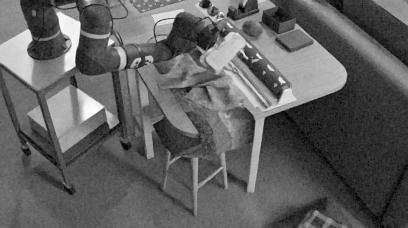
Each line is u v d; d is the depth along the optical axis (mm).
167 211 2288
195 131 1670
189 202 2330
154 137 2656
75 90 2463
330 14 2152
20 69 1953
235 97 1748
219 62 1746
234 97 1750
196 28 1769
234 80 1876
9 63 1985
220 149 1749
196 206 2226
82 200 2324
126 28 2150
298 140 2646
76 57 1565
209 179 2207
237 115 1729
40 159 2519
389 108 1865
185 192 2376
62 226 2204
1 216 2229
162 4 2309
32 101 2870
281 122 2752
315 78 1895
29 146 2588
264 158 2547
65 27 2191
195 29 1769
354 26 2082
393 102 1831
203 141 1671
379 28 2018
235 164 2515
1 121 2734
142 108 2277
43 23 1861
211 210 2295
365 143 2087
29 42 2102
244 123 1714
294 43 2036
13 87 2969
